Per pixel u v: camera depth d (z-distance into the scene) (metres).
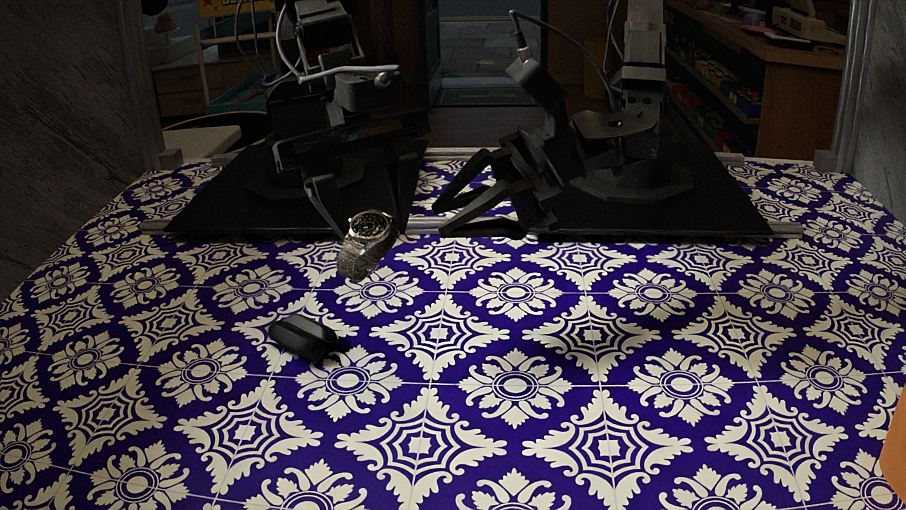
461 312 0.746
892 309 0.699
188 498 0.499
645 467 0.523
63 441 0.548
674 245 0.870
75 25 0.925
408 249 0.885
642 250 0.861
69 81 0.931
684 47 3.108
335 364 0.667
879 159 0.983
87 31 0.964
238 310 0.762
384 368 0.660
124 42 1.081
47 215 0.900
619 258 0.844
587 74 4.502
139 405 0.604
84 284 0.827
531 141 0.575
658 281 0.789
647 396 0.604
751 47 1.984
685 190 0.951
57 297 0.796
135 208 1.059
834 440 0.521
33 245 0.864
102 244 0.938
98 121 1.036
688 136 3.377
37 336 0.710
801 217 0.939
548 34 4.760
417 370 0.656
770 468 0.504
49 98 0.881
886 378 0.586
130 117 1.148
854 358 0.623
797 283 0.768
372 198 0.977
